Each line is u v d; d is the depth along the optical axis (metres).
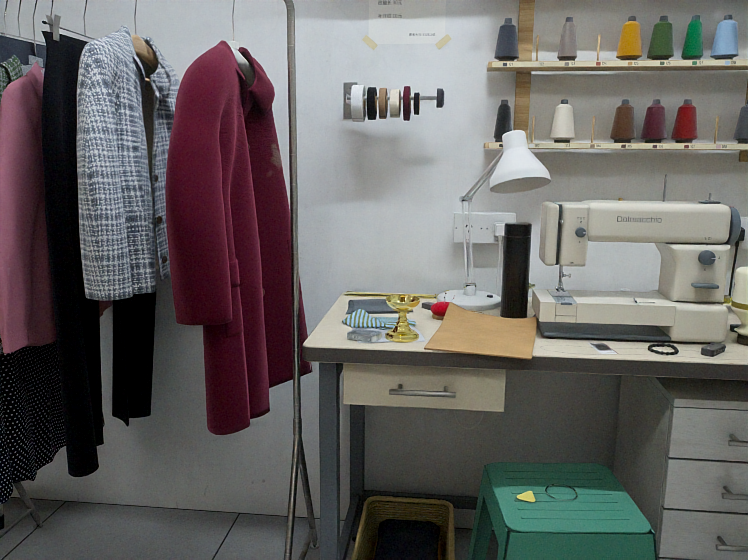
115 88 1.376
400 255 1.917
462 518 2.053
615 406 1.930
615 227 1.397
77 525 2.059
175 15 1.858
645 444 1.544
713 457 1.378
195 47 1.869
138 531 2.029
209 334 1.411
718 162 1.771
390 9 1.790
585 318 1.406
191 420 2.094
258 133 1.621
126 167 1.406
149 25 1.871
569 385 1.934
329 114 1.862
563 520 1.269
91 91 1.306
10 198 1.410
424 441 2.019
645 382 1.557
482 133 1.825
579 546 1.237
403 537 1.781
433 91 1.818
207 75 1.313
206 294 1.327
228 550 1.936
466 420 1.990
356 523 1.965
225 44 1.443
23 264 1.467
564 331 1.432
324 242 1.935
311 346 1.367
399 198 1.885
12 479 1.653
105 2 1.873
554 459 1.983
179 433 2.107
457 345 1.364
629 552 1.238
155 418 2.107
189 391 2.075
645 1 1.716
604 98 1.772
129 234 1.427
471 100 1.812
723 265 1.381
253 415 1.561
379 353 1.351
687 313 1.380
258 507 2.126
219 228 1.321
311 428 2.053
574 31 1.686
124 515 2.118
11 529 2.035
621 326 1.477
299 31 1.828
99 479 2.173
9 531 2.024
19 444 1.654
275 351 1.753
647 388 1.541
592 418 1.945
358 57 1.824
